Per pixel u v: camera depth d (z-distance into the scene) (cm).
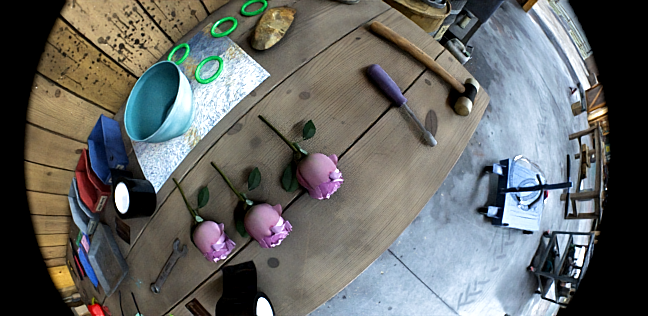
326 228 32.2
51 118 14.0
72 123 22.6
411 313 100.0
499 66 138.9
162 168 34.0
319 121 35.6
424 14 51.3
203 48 39.5
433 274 105.7
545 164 118.3
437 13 52.5
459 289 101.6
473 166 119.5
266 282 30.3
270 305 28.5
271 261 31.1
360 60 38.1
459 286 102.1
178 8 33.0
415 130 35.3
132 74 35.7
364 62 38.0
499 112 128.2
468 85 33.9
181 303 28.4
